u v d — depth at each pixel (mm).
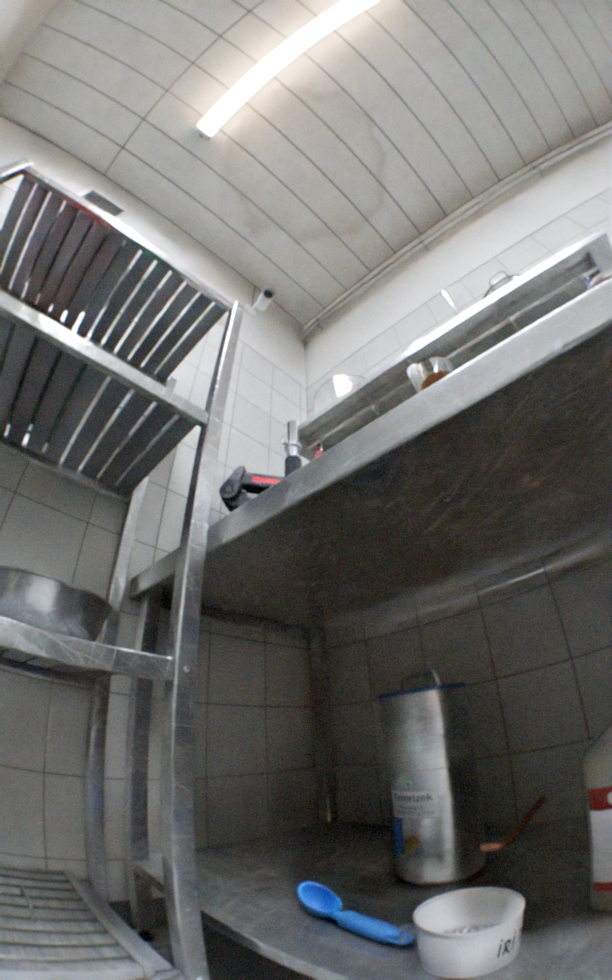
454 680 899
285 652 1142
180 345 1098
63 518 794
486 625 908
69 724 593
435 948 178
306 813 878
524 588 878
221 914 316
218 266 1949
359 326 1960
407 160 1567
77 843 452
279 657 1115
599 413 435
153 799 628
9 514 689
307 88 1229
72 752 565
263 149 1495
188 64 1037
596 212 1092
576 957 109
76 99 1035
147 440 770
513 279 986
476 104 1256
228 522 613
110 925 248
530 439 477
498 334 1038
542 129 1309
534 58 943
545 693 727
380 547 723
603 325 286
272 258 2041
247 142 1453
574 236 1145
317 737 1013
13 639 317
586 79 956
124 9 652
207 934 427
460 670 901
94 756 565
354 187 1702
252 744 891
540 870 340
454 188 1688
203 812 689
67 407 666
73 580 754
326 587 893
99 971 132
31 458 753
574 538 782
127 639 791
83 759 574
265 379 1784
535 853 408
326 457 499
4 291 811
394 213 1832
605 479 576
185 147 1427
